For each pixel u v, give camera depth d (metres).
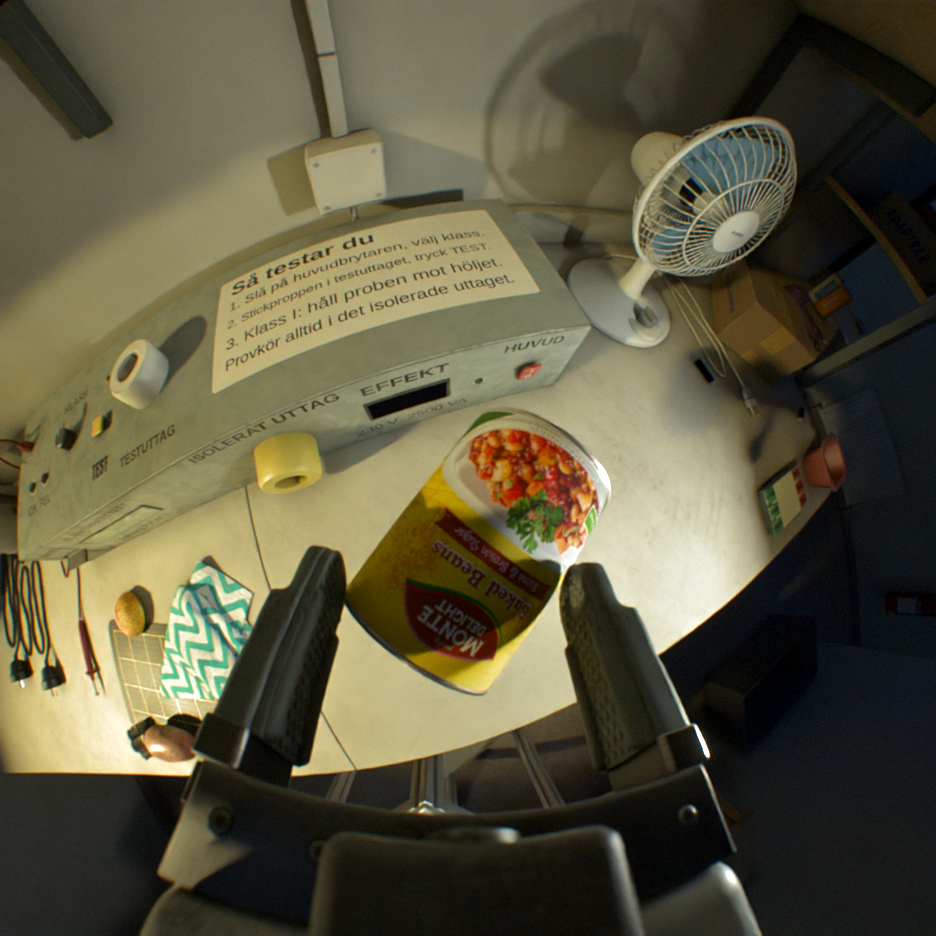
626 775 0.055
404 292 0.282
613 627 0.084
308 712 0.067
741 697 0.952
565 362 0.374
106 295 0.198
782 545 0.450
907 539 1.019
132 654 0.266
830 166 0.226
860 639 1.405
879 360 1.021
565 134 0.277
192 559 0.326
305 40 0.088
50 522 0.168
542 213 0.423
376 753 0.313
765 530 0.449
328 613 0.092
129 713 0.236
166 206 0.166
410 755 0.318
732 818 0.445
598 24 0.111
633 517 0.416
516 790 1.061
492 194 0.386
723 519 0.437
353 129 0.205
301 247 0.283
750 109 0.170
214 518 0.343
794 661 1.187
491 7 0.096
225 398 0.240
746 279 0.414
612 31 0.117
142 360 0.192
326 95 0.142
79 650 0.235
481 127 0.252
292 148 0.195
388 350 0.267
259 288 0.266
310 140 0.196
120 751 0.210
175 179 0.146
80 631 0.236
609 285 0.454
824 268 0.685
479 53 0.144
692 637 1.305
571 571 0.115
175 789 0.732
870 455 1.251
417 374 0.289
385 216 0.305
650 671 0.068
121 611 0.252
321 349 0.260
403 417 0.371
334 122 0.177
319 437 0.330
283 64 0.100
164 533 0.323
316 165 0.198
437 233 0.305
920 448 0.865
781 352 0.440
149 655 0.275
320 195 0.240
